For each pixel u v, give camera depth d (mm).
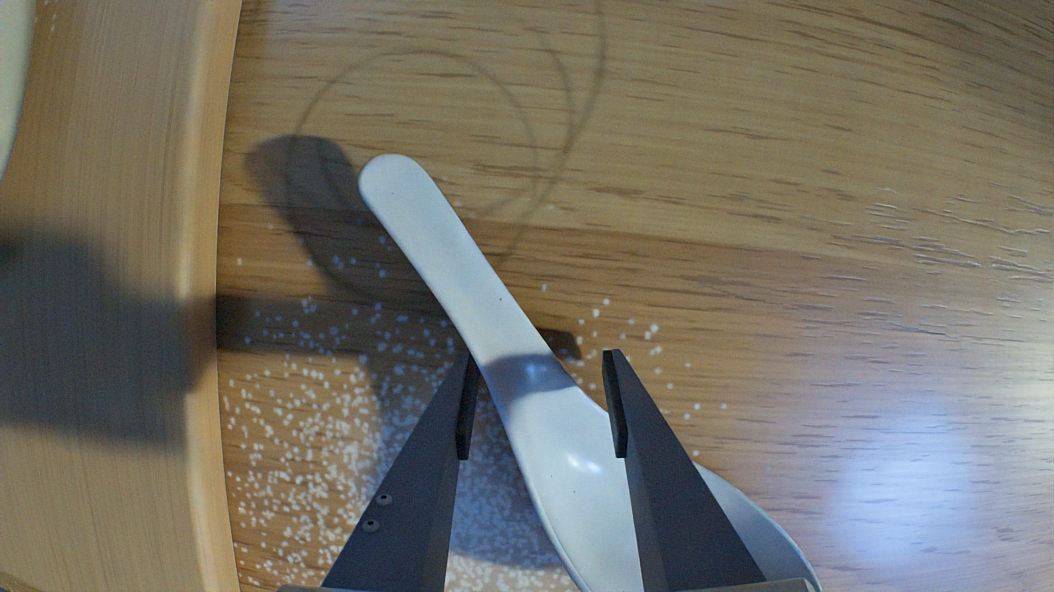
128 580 146
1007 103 143
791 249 150
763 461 157
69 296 135
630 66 145
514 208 150
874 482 158
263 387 156
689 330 153
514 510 159
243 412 157
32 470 143
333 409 156
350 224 150
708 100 146
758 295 151
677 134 147
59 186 132
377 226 150
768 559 143
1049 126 144
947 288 150
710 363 154
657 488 97
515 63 145
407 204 131
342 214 150
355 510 160
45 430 141
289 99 146
